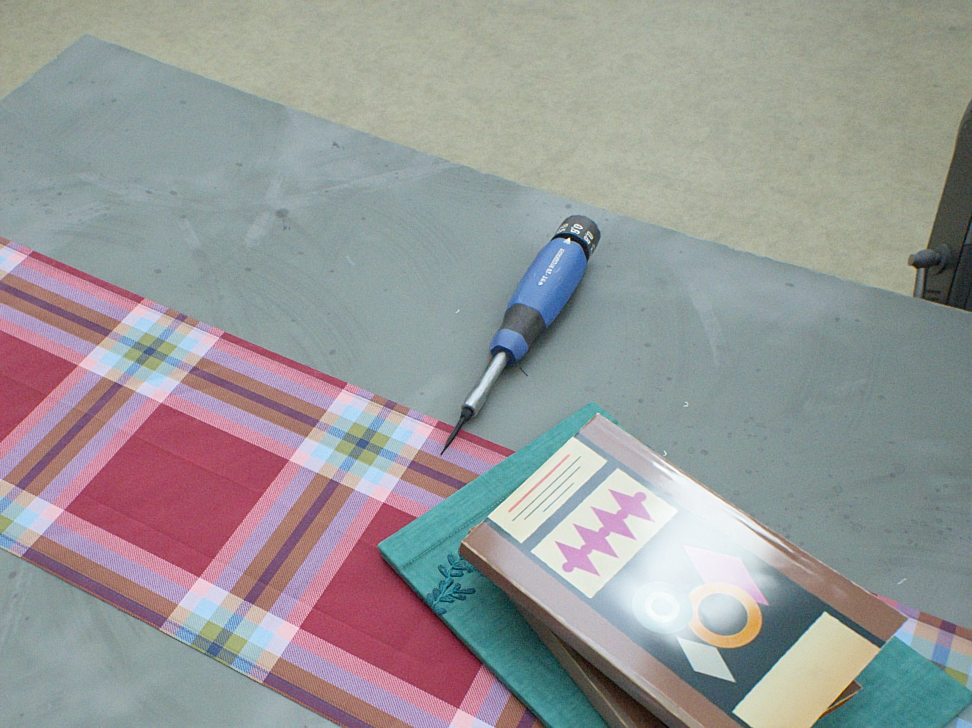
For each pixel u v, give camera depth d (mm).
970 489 561
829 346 627
